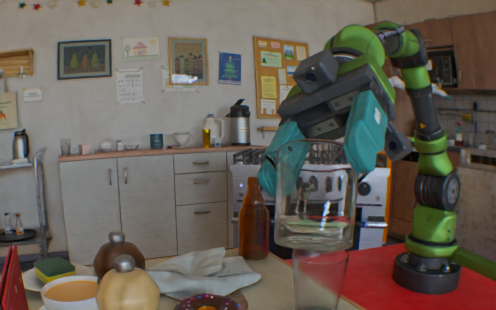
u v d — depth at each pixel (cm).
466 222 148.8
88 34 275.4
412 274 67.8
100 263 38.8
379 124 24.3
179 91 307.5
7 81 264.6
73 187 254.2
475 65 214.2
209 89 314.4
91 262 268.5
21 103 272.2
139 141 306.9
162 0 285.6
